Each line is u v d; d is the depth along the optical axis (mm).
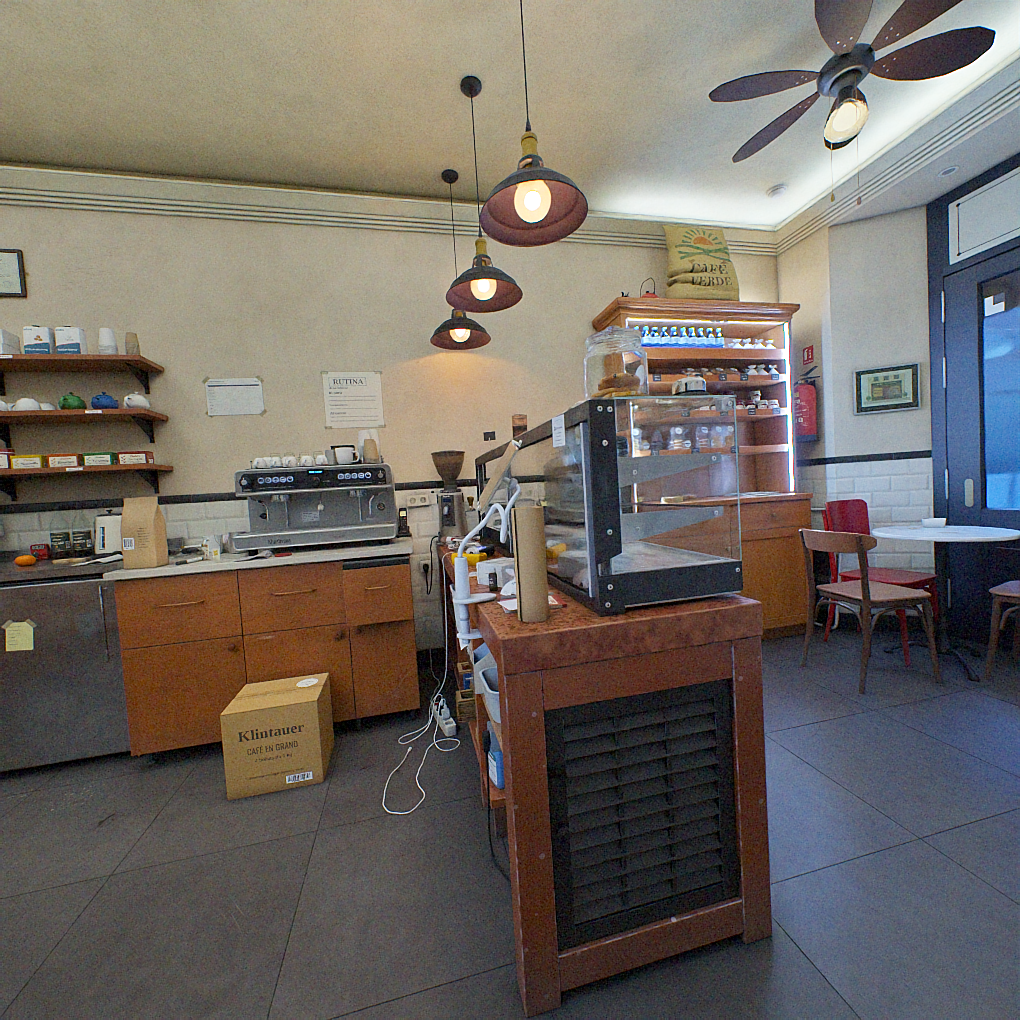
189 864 1407
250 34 1783
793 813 1462
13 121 2107
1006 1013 901
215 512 2600
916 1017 903
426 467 2866
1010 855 1258
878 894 1168
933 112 2389
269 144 2335
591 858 983
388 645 2135
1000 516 2567
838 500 2953
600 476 993
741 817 1050
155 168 2450
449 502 2655
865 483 3018
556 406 3051
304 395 2692
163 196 2429
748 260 3360
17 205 2351
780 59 2034
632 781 994
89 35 1750
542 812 937
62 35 1744
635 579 1022
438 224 2802
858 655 2658
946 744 1770
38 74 1891
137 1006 1012
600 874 989
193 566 1914
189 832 1546
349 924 1175
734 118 2354
